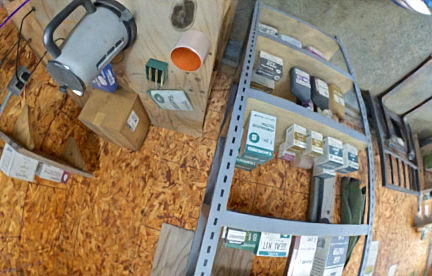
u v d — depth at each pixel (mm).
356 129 1309
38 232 458
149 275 689
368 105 1324
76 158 687
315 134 614
